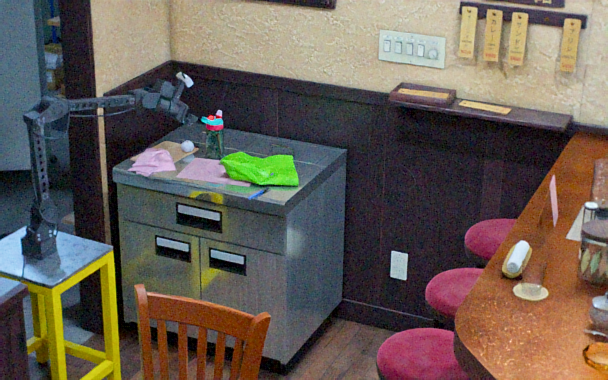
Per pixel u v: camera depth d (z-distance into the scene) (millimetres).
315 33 4429
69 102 3919
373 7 4281
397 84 4352
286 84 4546
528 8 4009
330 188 4433
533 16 4008
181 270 4381
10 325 3311
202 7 4613
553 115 4080
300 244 4245
